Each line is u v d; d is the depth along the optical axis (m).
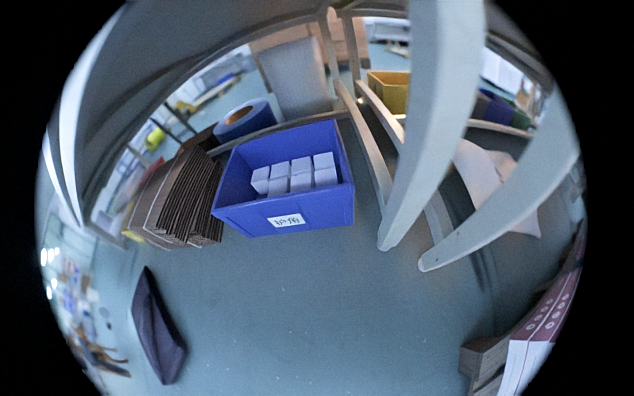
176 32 0.121
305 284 0.473
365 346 0.337
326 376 0.310
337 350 0.350
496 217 0.115
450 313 0.300
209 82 3.789
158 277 0.632
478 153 0.339
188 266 0.613
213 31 0.278
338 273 0.466
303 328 0.405
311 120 0.627
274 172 0.611
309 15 0.446
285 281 0.491
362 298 0.412
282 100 0.738
